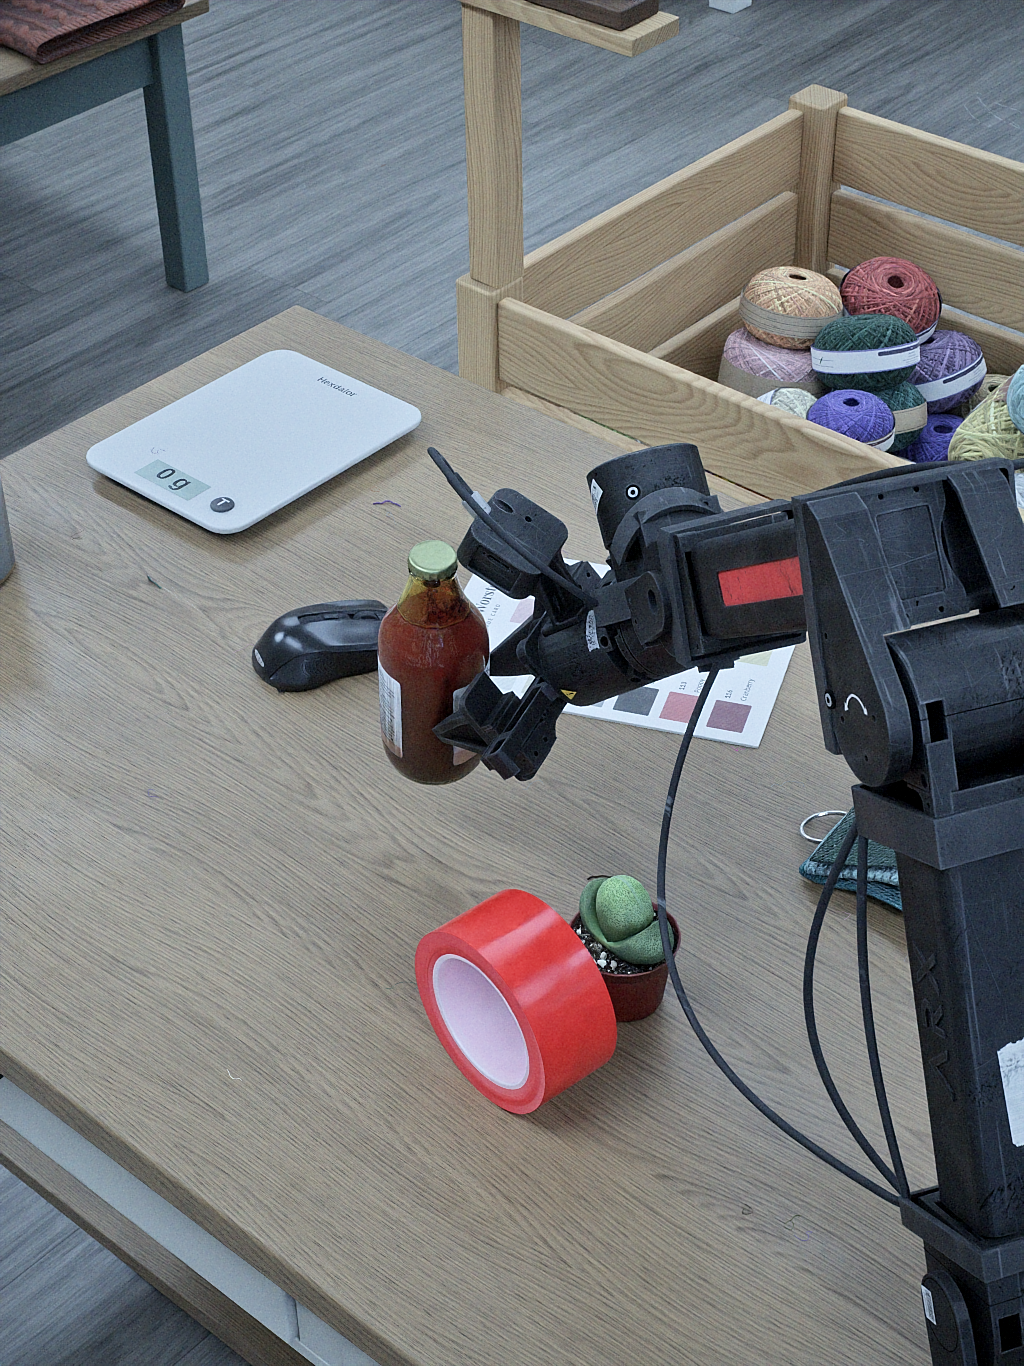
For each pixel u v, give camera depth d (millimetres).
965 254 2343
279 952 1375
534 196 3841
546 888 1415
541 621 1290
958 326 2392
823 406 2096
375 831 1458
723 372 2280
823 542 922
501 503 1263
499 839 1451
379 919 1396
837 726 949
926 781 915
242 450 1781
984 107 4088
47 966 1369
